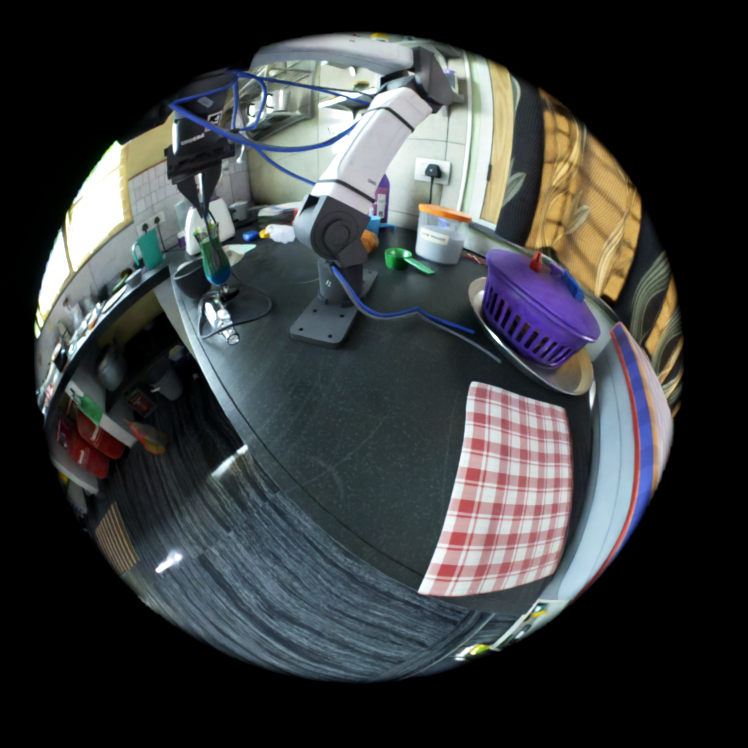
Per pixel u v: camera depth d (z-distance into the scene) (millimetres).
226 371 214
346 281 229
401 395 201
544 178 178
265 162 785
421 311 277
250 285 348
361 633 261
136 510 426
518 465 139
